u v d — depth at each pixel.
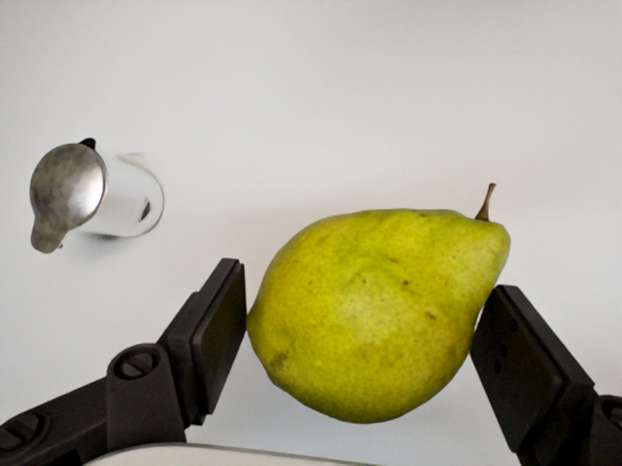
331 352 0.092
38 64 0.395
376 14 0.332
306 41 0.342
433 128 0.313
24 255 0.374
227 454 0.050
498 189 0.299
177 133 0.357
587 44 0.298
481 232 0.101
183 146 0.354
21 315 0.368
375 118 0.323
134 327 0.344
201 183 0.347
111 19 0.384
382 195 0.315
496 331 0.101
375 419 0.096
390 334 0.089
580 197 0.287
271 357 0.105
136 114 0.367
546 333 0.085
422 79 0.319
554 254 0.287
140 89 0.369
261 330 0.106
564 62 0.299
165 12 0.373
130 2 0.382
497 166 0.301
